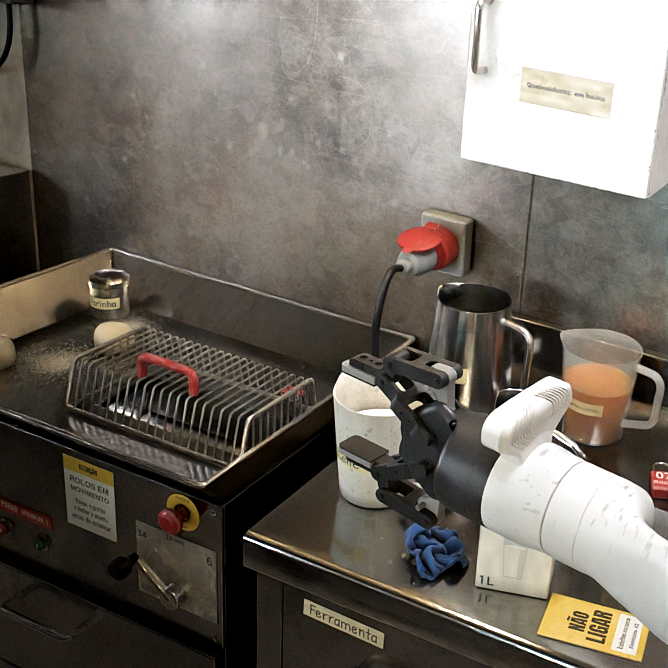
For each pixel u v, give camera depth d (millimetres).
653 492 1299
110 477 1379
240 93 1689
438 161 1579
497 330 1397
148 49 1739
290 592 1163
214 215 1792
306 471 1501
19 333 1667
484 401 1418
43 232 1979
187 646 1400
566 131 1323
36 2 1809
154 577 1376
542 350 1579
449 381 687
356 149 1632
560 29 1285
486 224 1577
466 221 1557
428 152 1581
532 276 1572
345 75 1599
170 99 1752
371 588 1076
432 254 1503
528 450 652
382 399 1266
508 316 1413
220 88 1702
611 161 1311
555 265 1551
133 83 1775
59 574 1493
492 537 1064
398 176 1616
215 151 1747
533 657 1013
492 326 1388
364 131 1616
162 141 1788
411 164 1600
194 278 1833
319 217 1702
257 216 1754
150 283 1847
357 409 1253
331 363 1693
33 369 1565
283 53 1632
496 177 1546
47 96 1866
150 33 1726
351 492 1200
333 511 1191
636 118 1280
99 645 1479
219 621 1380
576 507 623
